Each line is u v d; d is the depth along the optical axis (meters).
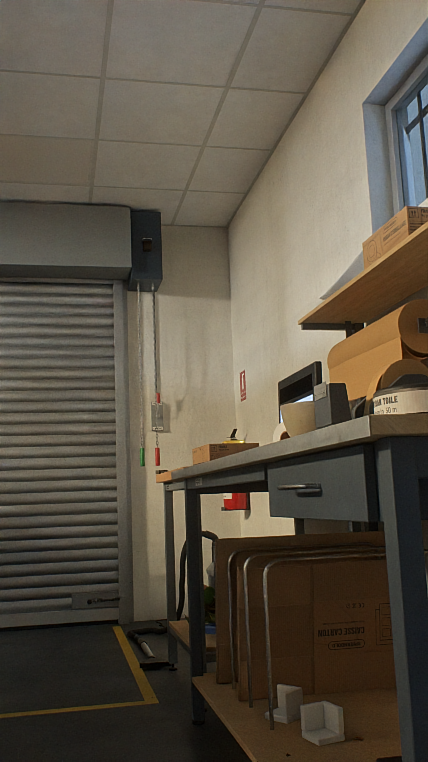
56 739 2.436
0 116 3.726
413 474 1.026
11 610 4.592
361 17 2.993
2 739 2.458
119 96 3.584
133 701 2.864
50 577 4.673
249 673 2.173
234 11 2.990
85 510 4.783
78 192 4.670
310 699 2.219
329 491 1.254
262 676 2.236
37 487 4.748
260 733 1.918
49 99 3.587
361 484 1.121
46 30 3.065
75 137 3.969
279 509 1.538
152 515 4.918
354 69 3.065
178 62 3.324
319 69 3.417
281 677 2.248
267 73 3.437
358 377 2.503
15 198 4.725
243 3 2.940
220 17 3.024
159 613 4.819
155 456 4.785
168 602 3.403
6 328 4.882
